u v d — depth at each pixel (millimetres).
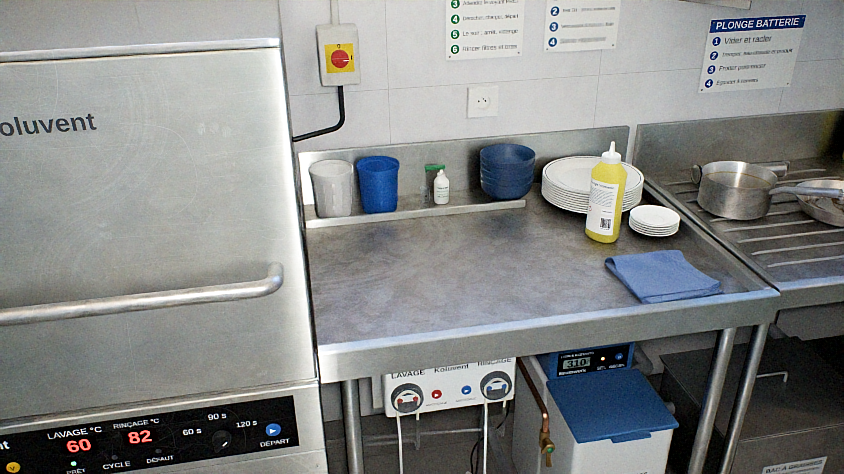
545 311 1453
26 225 1069
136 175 1067
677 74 2009
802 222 1792
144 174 1068
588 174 1944
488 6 1800
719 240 1696
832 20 2026
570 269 1604
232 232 1141
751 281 1504
